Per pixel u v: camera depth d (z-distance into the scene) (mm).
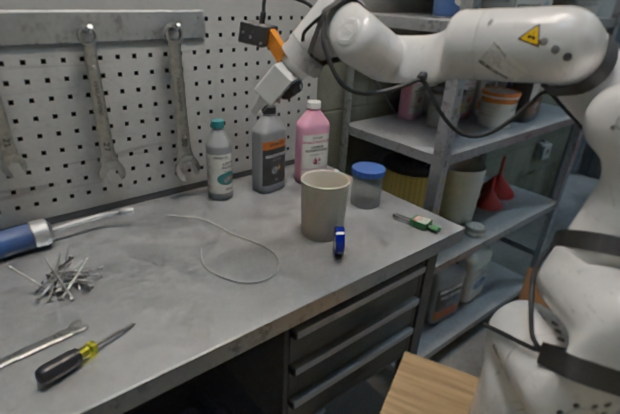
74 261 908
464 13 550
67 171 1017
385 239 1026
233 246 979
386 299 1073
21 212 990
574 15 476
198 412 1393
